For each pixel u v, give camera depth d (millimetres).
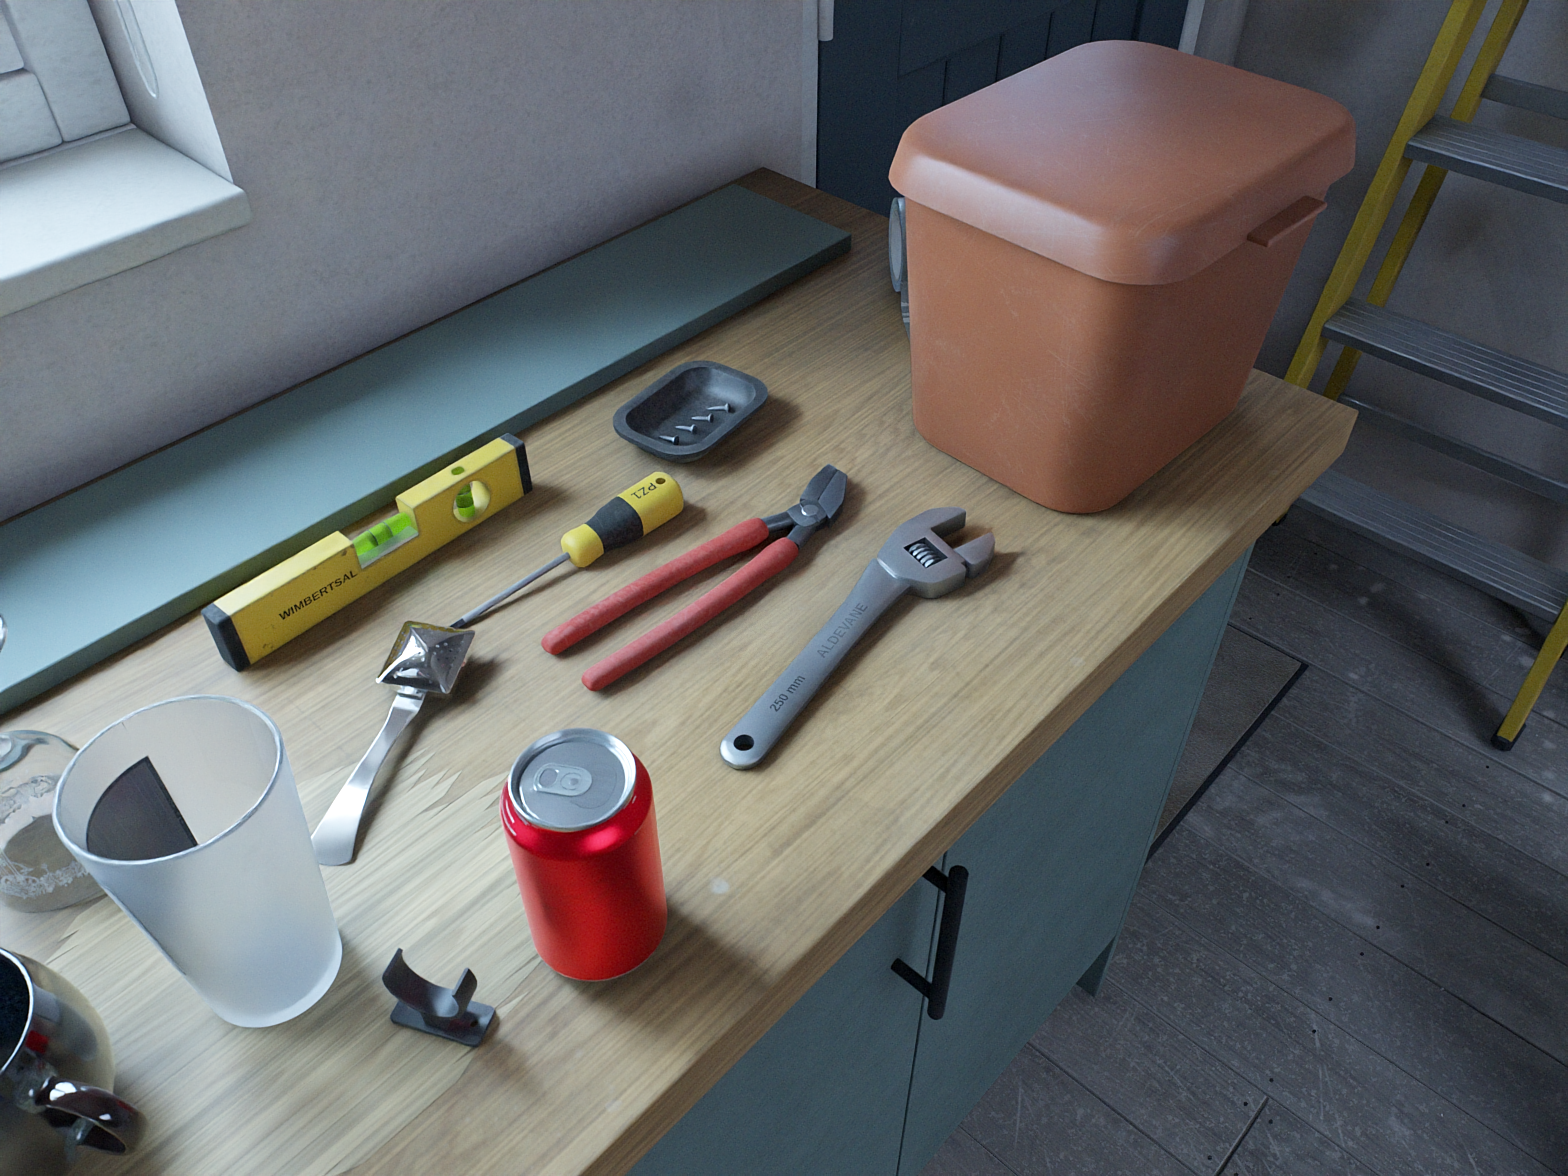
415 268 994
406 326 1014
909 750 697
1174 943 1630
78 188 837
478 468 816
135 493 838
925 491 864
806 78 1258
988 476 873
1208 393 858
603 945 563
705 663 745
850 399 945
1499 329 1864
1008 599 786
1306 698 1940
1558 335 1812
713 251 1080
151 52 835
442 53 923
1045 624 769
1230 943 1631
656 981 594
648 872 554
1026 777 884
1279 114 785
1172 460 890
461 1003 548
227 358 910
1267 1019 1553
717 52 1125
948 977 814
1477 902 1675
